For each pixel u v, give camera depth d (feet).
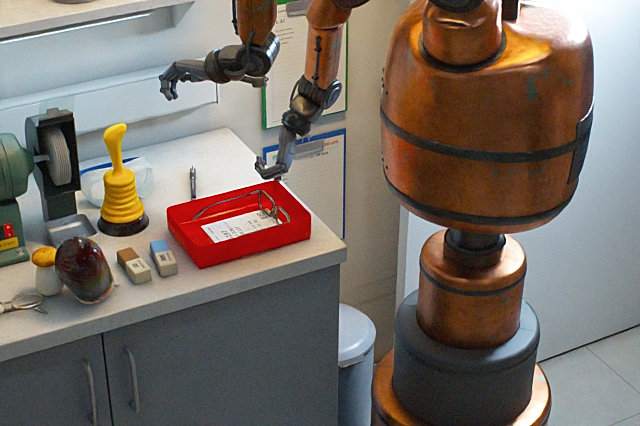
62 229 7.707
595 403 10.788
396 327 8.174
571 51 6.743
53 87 8.155
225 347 7.578
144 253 7.496
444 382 7.899
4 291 7.124
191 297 7.173
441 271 7.715
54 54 8.045
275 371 7.888
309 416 8.246
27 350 6.776
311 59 7.615
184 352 7.434
